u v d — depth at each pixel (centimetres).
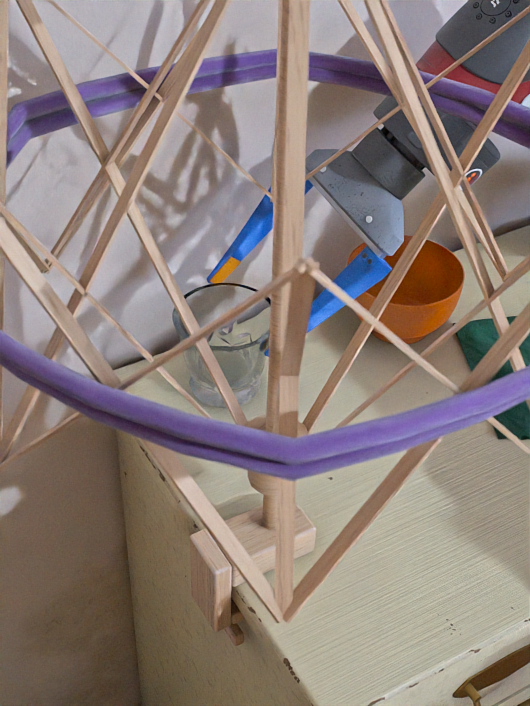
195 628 105.6
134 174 58.1
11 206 88.3
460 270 104.9
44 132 73.8
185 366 103.2
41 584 119.9
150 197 95.1
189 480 56.0
